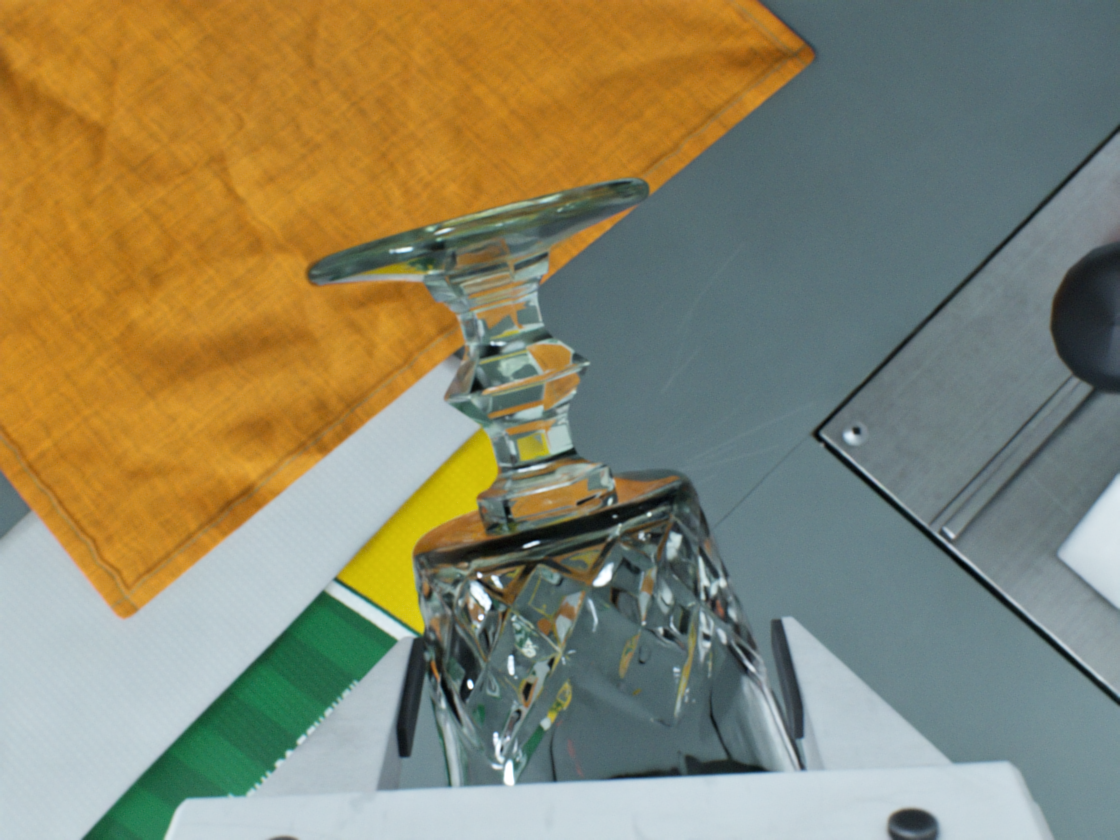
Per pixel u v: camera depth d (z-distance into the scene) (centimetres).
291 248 63.2
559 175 64.0
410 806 20.7
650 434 59.9
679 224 63.1
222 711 56.4
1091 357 35.3
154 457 60.0
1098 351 35.1
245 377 61.1
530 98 65.4
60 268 63.2
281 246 63.2
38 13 67.8
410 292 62.3
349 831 20.3
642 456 59.6
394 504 59.1
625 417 60.2
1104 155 63.7
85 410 60.9
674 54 66.0
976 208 63.0
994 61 65.5
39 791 55.6
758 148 64.3
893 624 56.9
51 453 60.3
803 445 59.5
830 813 20.0
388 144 64.8
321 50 66.6
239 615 57.7
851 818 19.9
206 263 63.1
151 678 57.0
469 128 65.0
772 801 20.3
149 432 60.4
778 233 62.8
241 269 62.9
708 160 64.2
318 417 60.4
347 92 65.8
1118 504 51.1
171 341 61.9
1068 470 58.8
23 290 62.9
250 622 57.6
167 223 63.8
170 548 58.7
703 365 60.9
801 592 57.4
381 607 57.5
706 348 61.1
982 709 55.7
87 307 62.6
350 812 20.7
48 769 55.9
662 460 59.5
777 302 61.7
